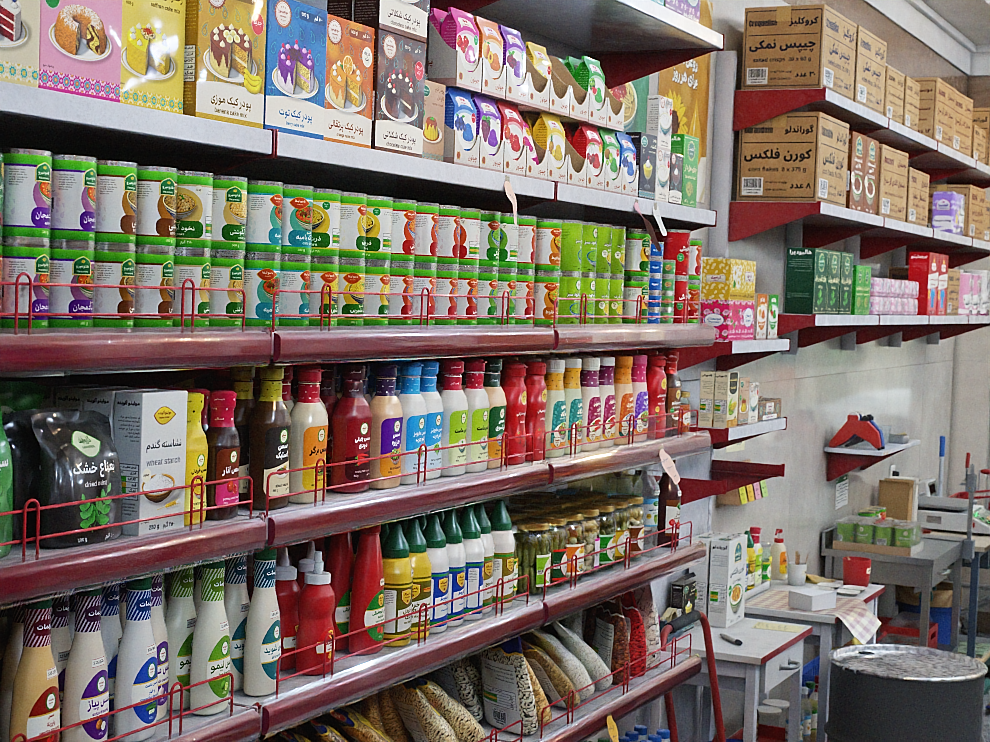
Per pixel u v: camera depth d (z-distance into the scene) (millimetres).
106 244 2127
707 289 4795
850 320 5726
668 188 3912
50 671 2062
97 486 2122
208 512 2369
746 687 4798
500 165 3096
